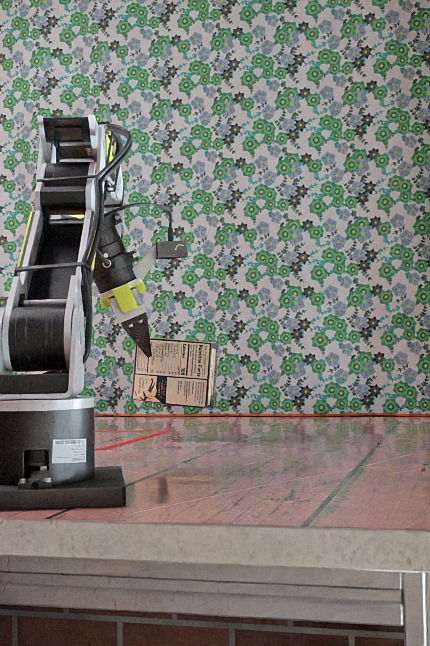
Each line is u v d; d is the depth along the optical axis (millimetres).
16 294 856
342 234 1750
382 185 1724
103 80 1865
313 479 893
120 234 1340
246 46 1792
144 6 1849
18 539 711
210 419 1703
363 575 655
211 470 975
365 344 1740
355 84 1744
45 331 816
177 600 689
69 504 752
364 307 1741
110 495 756
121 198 1311
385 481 871
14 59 1916
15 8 1917
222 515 707
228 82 1799
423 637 644
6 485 777
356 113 1743
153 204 1266
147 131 1839
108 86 1861
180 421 1667
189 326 1811
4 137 1920
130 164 1839
